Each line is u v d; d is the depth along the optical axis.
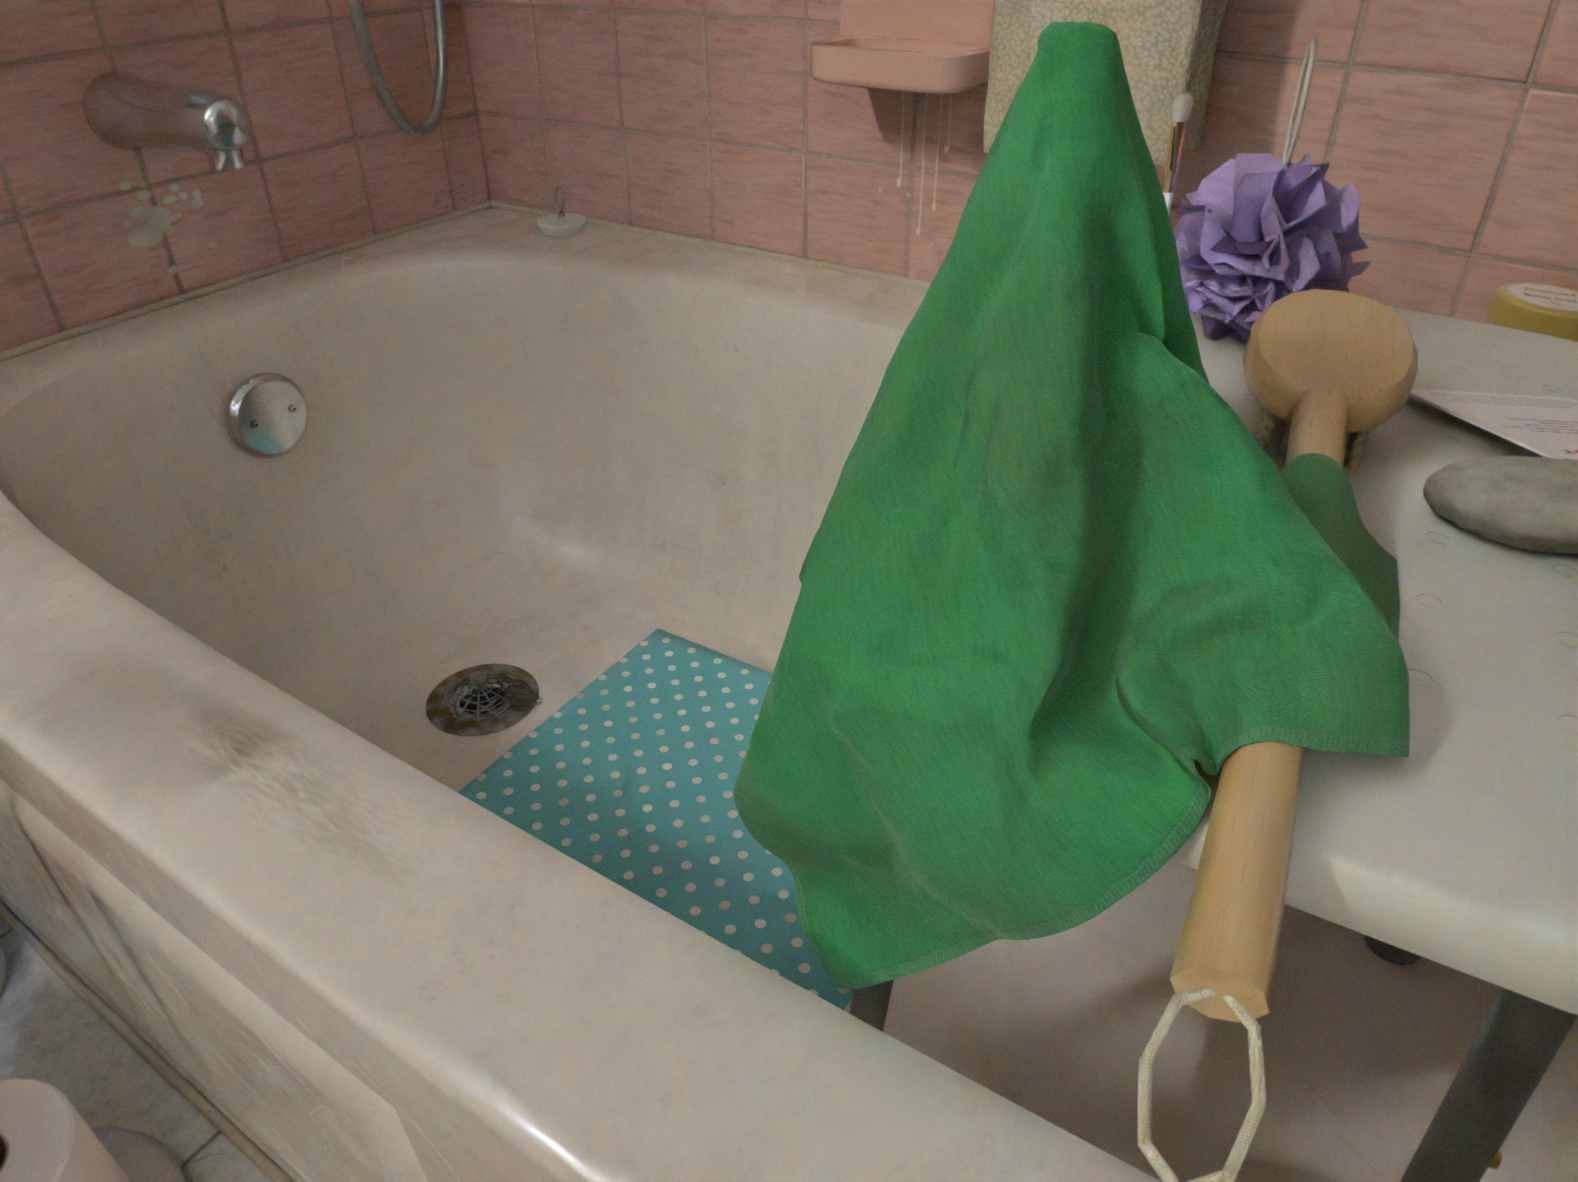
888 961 0.382
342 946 0.358
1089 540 0.303
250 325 0.923
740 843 0.828
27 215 0.807
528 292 1.040
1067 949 0.745
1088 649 0.317
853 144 0.921
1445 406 0.469
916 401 0.328
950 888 0.333
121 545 0.845
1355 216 0.515
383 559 1.053
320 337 0.979
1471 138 0.672
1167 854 0.285
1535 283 0.673
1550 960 0.244
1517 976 0.251
